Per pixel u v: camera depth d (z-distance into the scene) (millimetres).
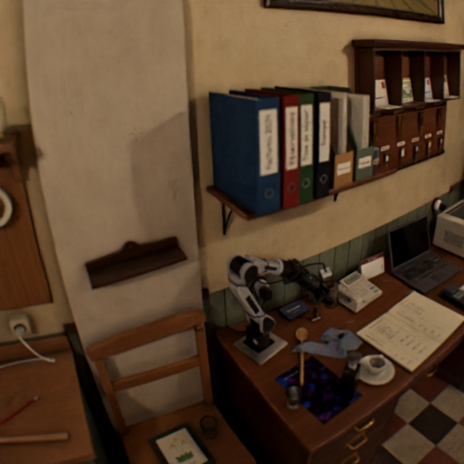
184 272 1139
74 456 620
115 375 1069
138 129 1007
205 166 1179
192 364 1135
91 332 1012
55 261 987
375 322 1233
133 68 977
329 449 833
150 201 1052
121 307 1051
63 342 1009
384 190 1648
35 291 950
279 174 954
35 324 971
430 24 1670
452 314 1176
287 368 1071
